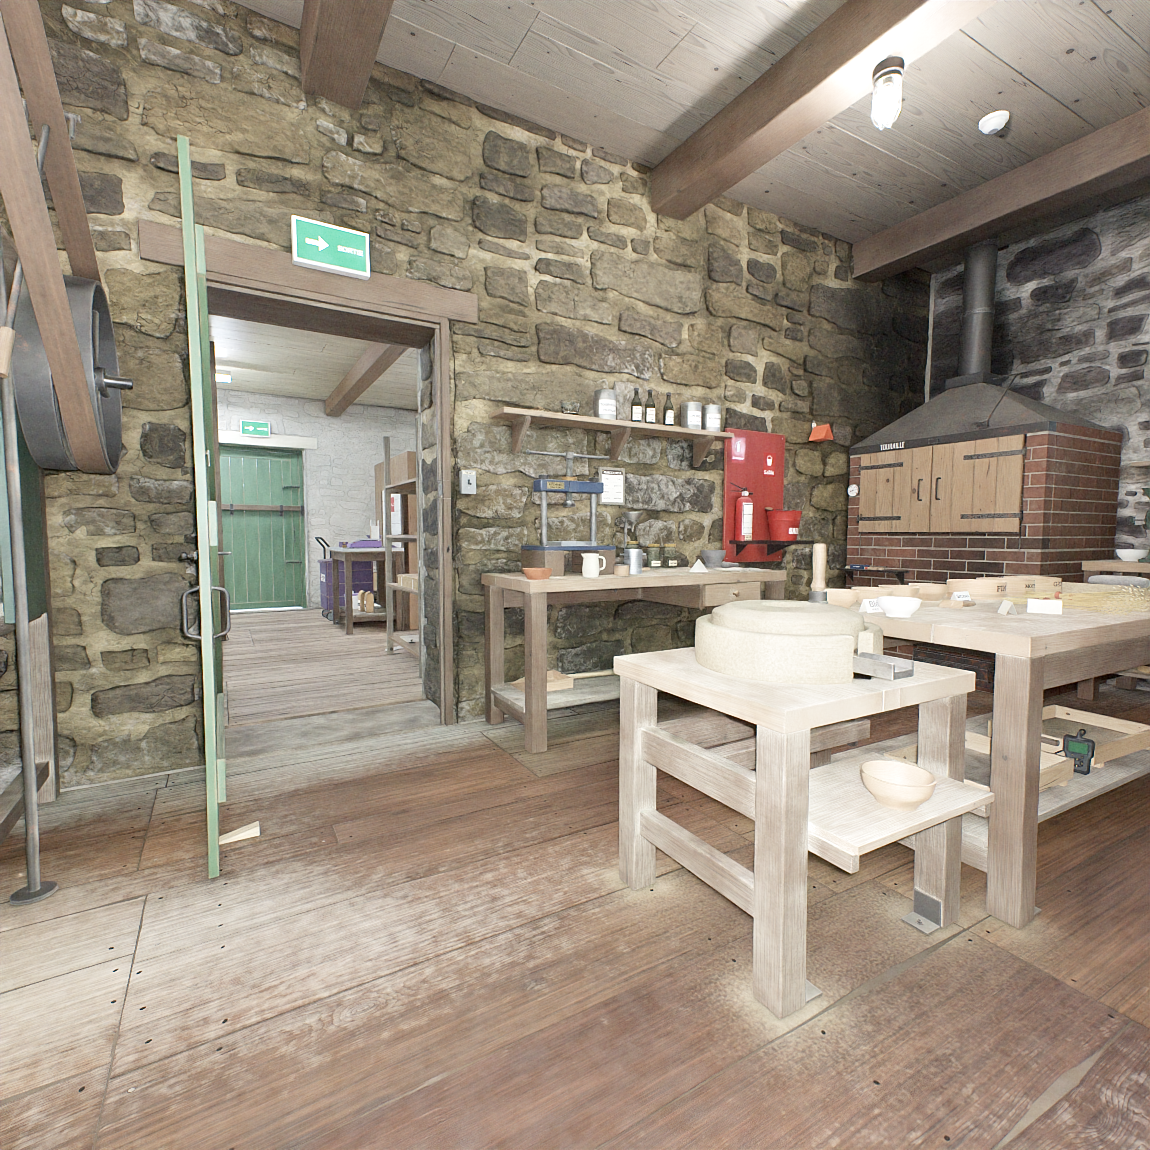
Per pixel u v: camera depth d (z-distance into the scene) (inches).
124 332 96.79
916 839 64.43
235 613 301.36
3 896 68.54
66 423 70.52
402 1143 40.75
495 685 126.85
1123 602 78.44
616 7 101.65
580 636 142.66
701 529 158.51
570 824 83.90
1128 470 161.36
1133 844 80.51
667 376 149.90
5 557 71.96
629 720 67.86
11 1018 51.69
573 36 107.46
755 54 111.48
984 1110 43.48
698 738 72.77
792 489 174.99
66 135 65.75
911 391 200.91
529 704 110.30
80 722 96.59
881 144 136.90
